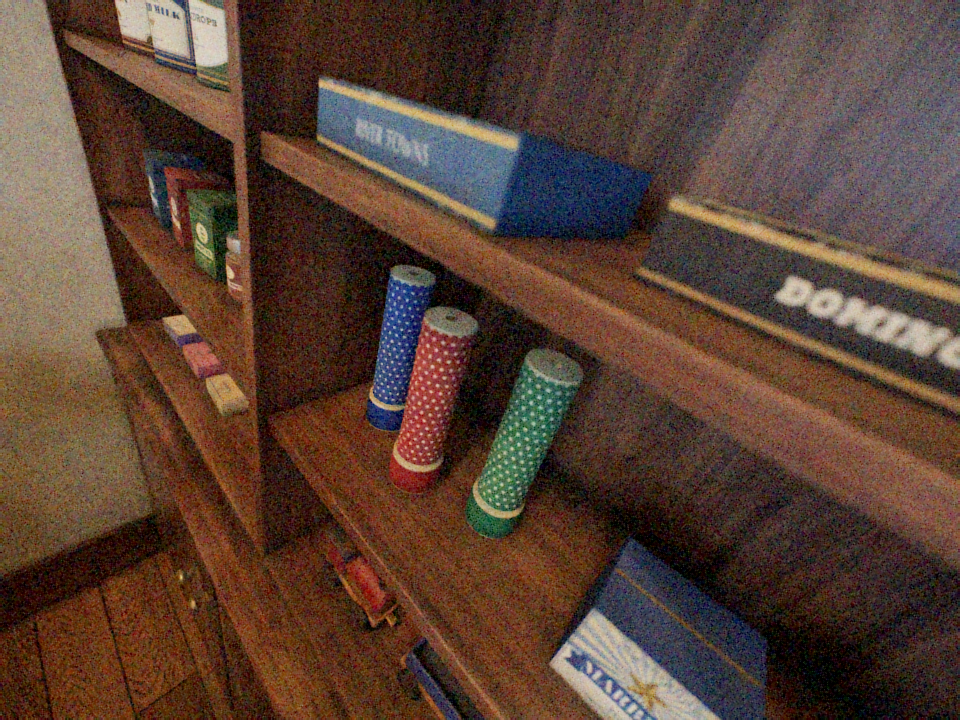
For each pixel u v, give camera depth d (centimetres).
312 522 59.4
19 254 76.1
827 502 30.1
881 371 13.9
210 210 57.6
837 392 12.5
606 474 42.6
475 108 41.5
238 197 31.0
